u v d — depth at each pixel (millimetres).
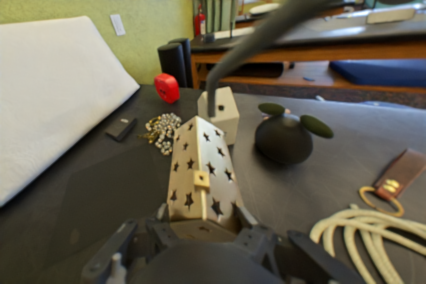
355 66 996
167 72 757
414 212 167
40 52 357
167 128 374
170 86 433
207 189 127
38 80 339
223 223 116
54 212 252
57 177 316
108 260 73
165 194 240
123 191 259
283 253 83
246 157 267
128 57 828
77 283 173
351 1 1585
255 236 79
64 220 237
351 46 745
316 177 217
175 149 215
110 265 73
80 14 559
